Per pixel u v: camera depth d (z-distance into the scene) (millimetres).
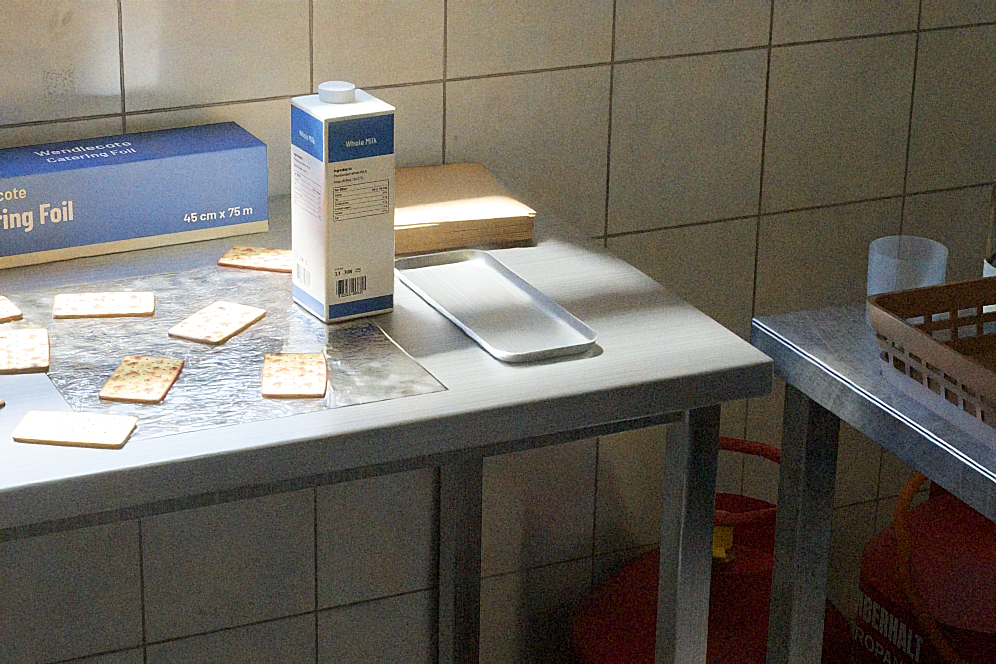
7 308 2112
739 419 2821
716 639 2516
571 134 2586
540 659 2816
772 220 2742
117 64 2336
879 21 2711
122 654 2568
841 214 2782
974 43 2780
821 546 2247
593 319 2132
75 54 2314
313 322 2110
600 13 2550
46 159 2245
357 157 2063
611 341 2082
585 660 2578
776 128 2700
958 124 2811
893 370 2043
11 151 2266
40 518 1800
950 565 2686
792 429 2210
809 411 2184
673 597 2142
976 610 2653
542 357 2035
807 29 2672
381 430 1904
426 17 2463
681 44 2607
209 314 2112
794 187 2739
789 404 2208
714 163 2680
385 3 2437
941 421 1983
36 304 2138
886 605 2718
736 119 2672
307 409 1928
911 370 2018
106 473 1812
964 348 2109
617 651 2549
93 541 2506
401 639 2720
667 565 2144
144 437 1870
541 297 2158
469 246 2309
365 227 2091
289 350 2046
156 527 2532
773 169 2718
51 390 1955
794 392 2197
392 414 1923
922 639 2658
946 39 2760
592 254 2295
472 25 2489
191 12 2350
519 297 2177
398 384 1981
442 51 2484
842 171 2761
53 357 2021
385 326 2105
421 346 2062
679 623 2148
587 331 2080
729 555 2597
